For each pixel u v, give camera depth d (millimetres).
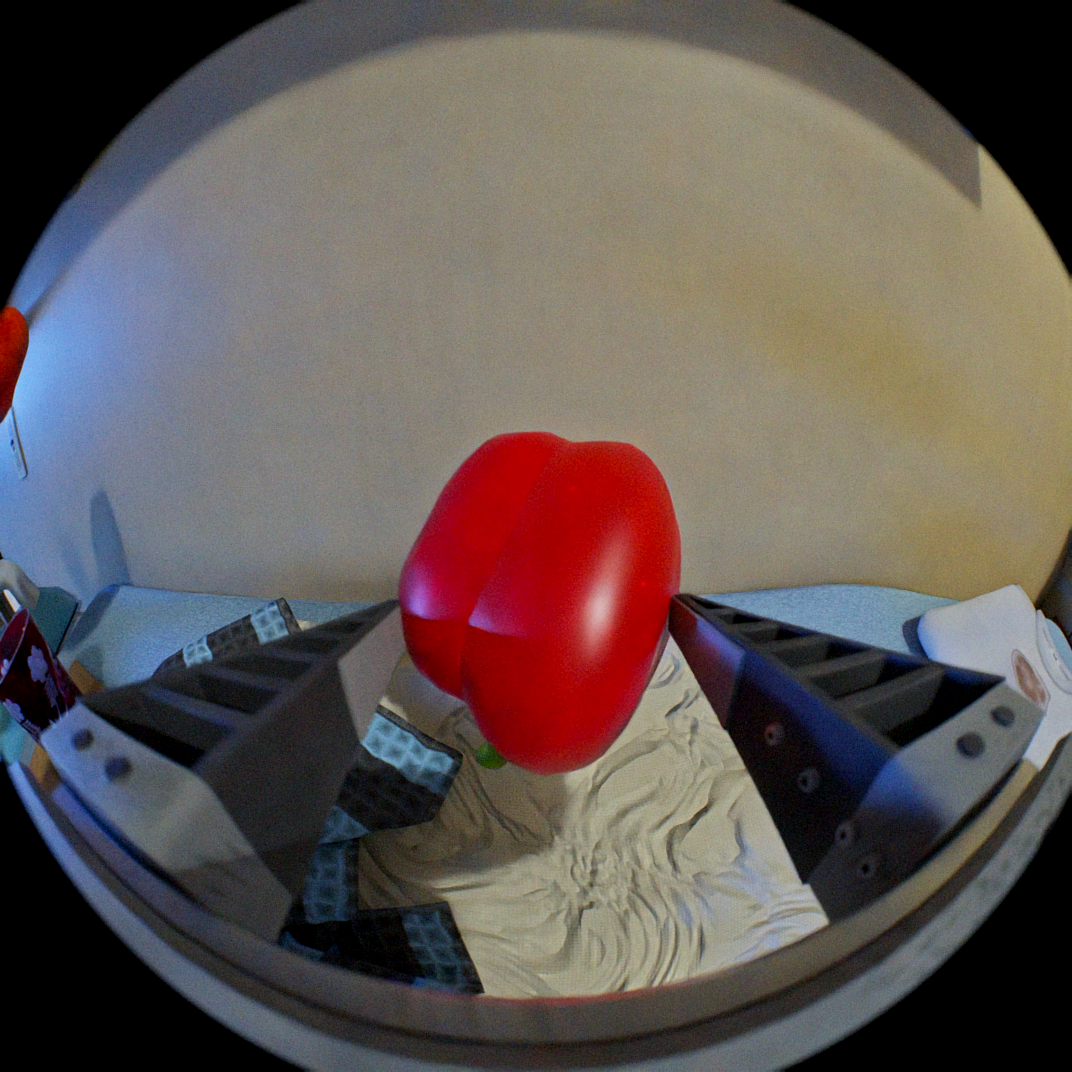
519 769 158
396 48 67
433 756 156
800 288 151
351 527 235
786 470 214
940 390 170
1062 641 116
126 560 253
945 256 110
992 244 79
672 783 148
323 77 71
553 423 200
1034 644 131
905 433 193
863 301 148
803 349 170
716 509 231
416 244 144
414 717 179
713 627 74
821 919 75
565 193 132
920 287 131
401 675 199
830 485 219
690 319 167
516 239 146
